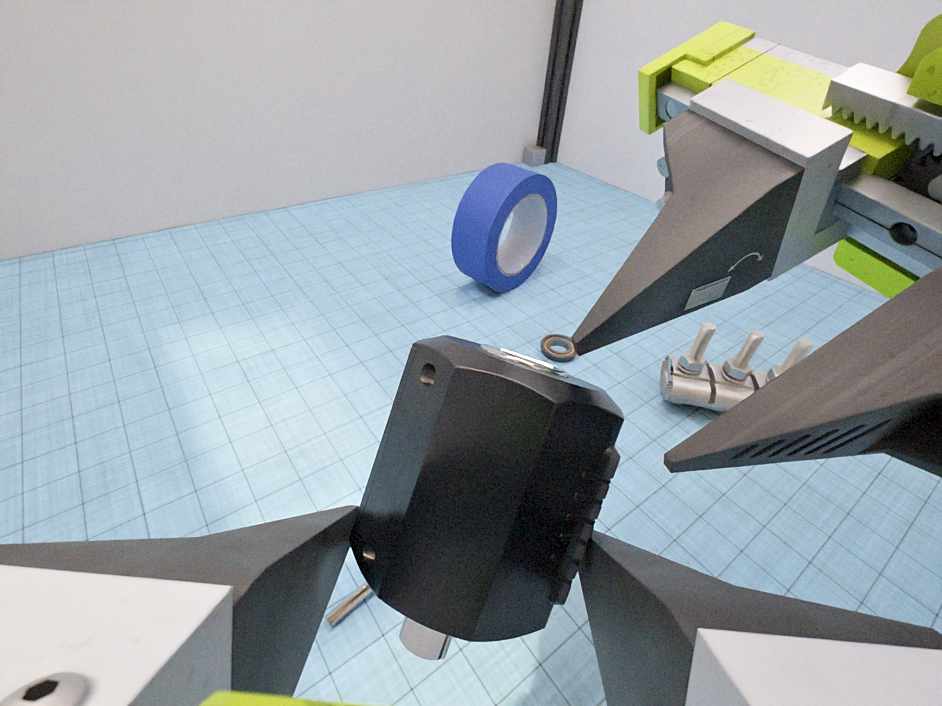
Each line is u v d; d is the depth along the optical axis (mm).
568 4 660
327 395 347
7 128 418
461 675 213
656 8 595
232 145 532
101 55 428
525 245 484
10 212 450
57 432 307
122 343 379
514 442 84
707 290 117
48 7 393
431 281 483
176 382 348
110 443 302
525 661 219
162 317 409
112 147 469
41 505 266
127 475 285
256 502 275
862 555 271
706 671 51
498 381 84
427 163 698
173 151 501
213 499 275
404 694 207
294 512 272
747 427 84
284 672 73
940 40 95
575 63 719
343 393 349
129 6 421
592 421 89
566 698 209
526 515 86
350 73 564
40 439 301
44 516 261
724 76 136
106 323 398
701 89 141
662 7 589
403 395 100
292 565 73
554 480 88
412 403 96
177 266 477
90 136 454
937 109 94
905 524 289
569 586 96
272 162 567
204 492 279
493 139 747
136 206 509
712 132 113
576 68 721
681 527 279
